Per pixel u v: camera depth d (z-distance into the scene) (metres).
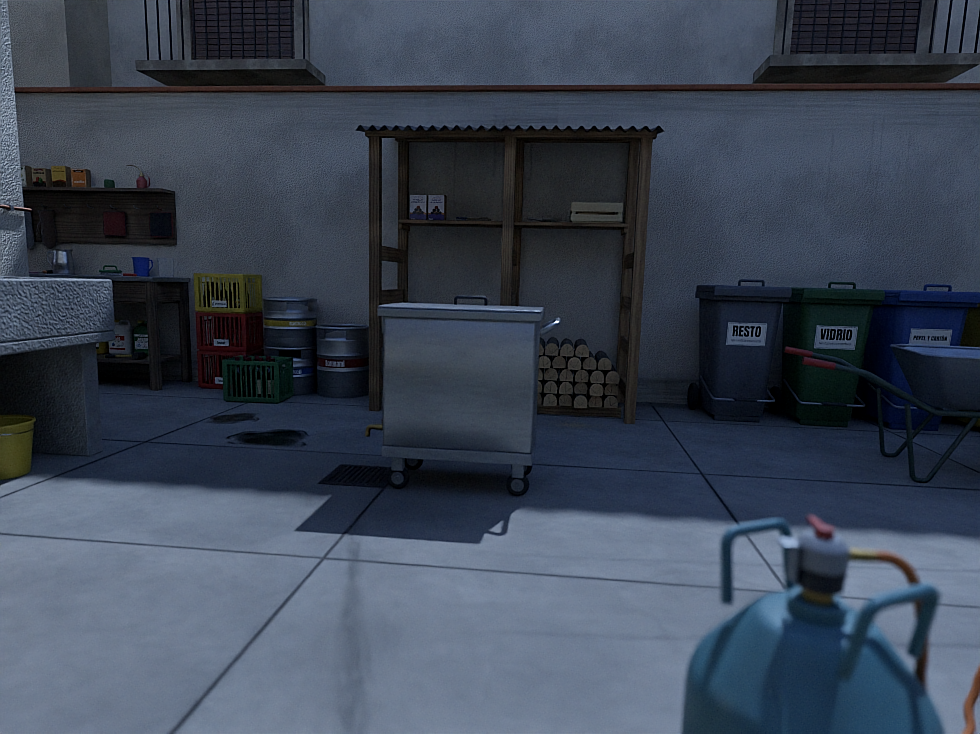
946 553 2.258
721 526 2.454
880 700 0.720
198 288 4.937
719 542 2.300
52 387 3.104
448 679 1.470
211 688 1.415
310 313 4.887
